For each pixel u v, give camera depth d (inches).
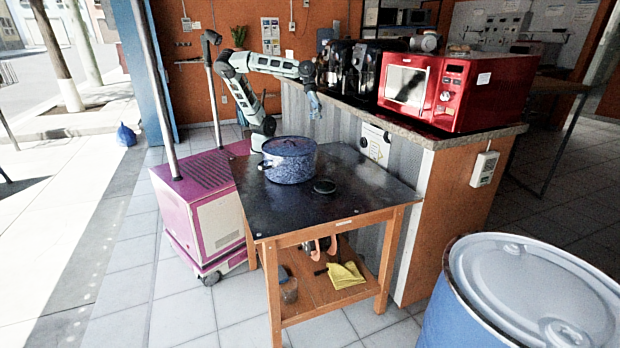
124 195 101.33
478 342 27.05
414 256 53.43
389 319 57.61
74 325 56.71
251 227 38.11
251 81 172.07
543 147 140.21
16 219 88.56
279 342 49.89
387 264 51.86
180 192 56.05
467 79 38.97
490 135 45.85
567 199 97.64
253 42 163.41
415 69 46.81
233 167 54.68
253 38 162.52
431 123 45.97
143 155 133.24
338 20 177.53
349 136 66.53
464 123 42.49
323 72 71.39
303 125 94.65
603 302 27.79
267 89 177.96
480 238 36.72
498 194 100.75
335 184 48.55
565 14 148.98
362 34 187.20
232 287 64.91
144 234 81.80
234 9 152.83
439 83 43.12
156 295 63.03
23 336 54.71
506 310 27.05
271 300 44.57
